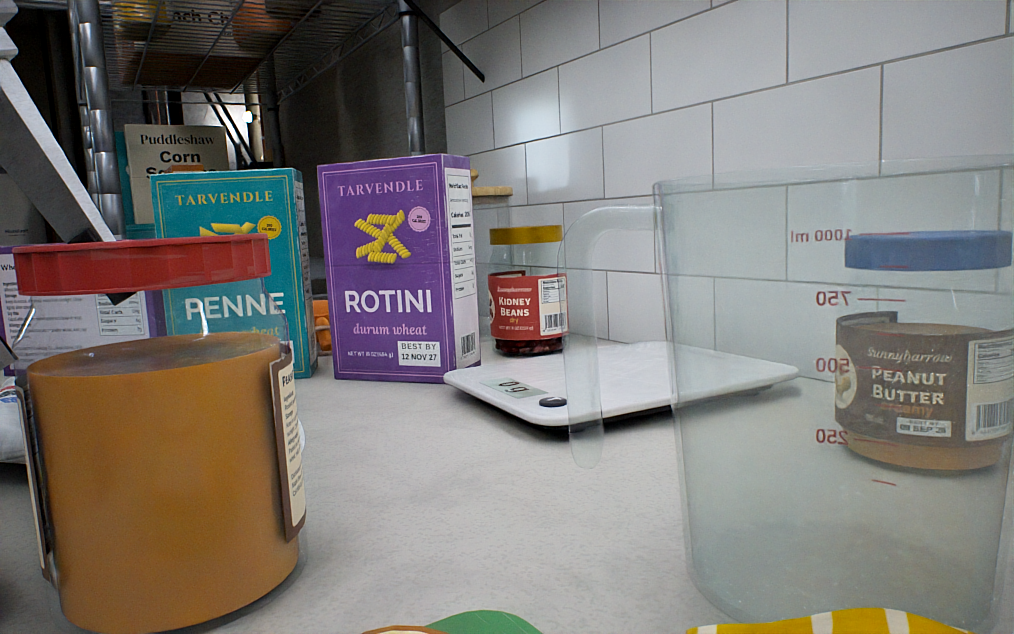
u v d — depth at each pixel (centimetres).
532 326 69.4
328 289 63.7
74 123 481.0
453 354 59.8
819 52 52.1
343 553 30.3
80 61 125.5
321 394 59.4
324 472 40.4
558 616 24.7
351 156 145.6
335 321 63.9
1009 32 41.6
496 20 89.8
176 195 62.6
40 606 27.2
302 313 65.0
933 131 45.9
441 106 107.9
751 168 58.5
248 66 150.8
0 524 35.4
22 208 427.3
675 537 30.2
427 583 27.4
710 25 60.5
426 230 59.2
